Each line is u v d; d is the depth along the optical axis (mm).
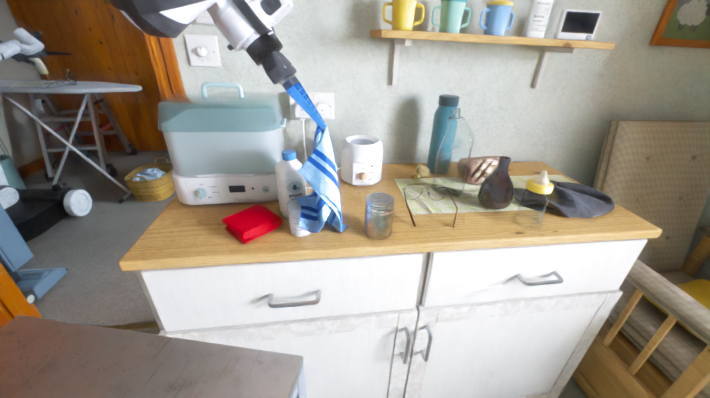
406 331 825
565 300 892
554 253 792
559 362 1069
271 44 527
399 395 1004
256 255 651
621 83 1171
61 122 2906
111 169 2841
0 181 1910
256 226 684
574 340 1014
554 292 872
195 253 642
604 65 1126
